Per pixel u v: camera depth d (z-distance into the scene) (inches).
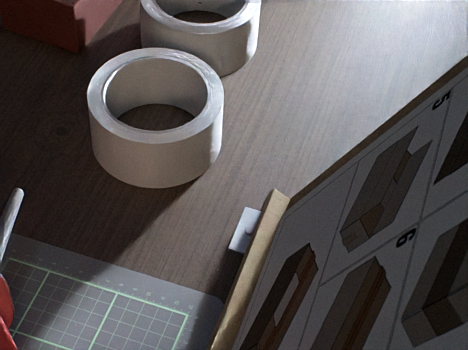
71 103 28.43
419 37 31.38
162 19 28.33
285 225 24.47
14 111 28.08
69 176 26.49
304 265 21.36
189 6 31.49
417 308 15.30
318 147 27.76
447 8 32.51
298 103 28.96
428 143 19.07
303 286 20.61
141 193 26.22
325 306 18.82
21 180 26.30
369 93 29.43
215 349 22.18
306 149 27.68
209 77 26.73
